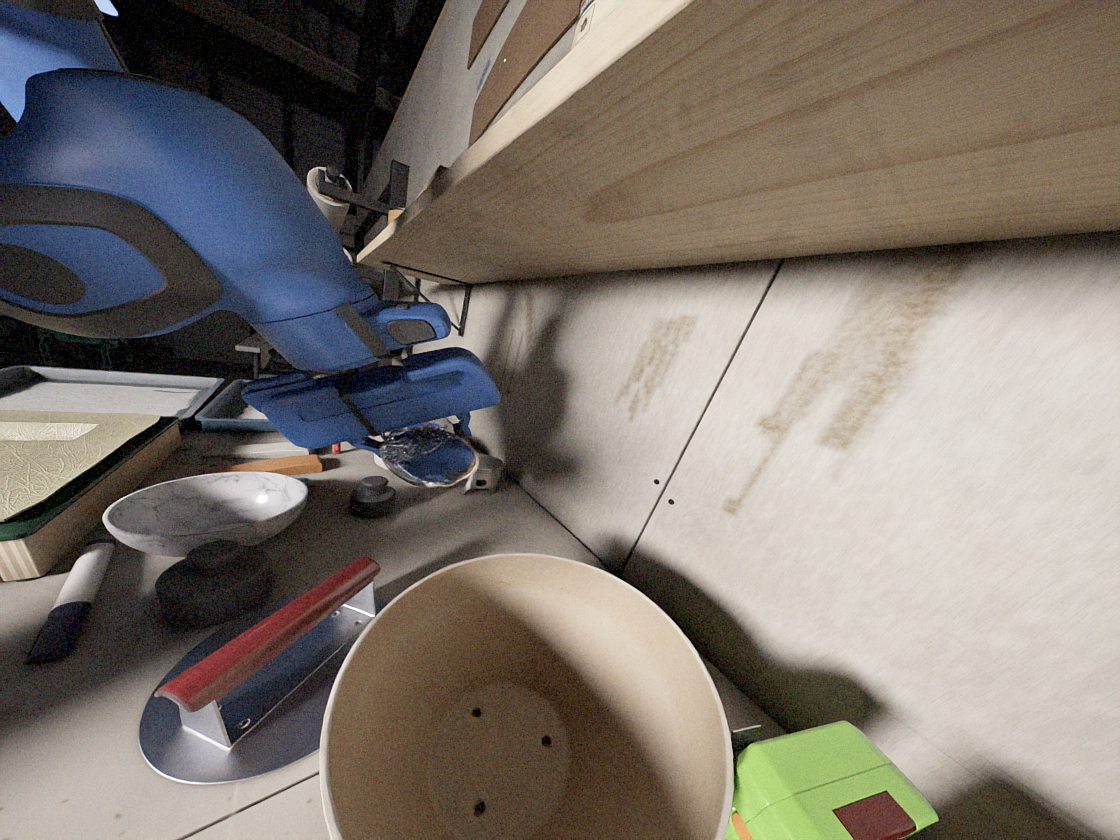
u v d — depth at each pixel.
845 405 0.228
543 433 0.529
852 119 0.116
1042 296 0.166
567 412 0.478
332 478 0.490
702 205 0.196
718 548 0.300
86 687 0.201
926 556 0.198
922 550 0.199
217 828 0.159
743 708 0.264
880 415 0.214
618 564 0.400
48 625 0.219
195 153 0.158
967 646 0.186
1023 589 0.171
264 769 0.179
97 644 0.224
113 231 0.157
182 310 0.193
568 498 0.478
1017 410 0.172
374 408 0.307
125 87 0.141
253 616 0.261
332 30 2.692
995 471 0.178
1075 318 0.159
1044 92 0.094
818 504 0.240
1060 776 0.163
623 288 0.390
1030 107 0.099
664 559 0.347
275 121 3.344
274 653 0.194
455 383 0.313
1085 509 0.157
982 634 0.182
